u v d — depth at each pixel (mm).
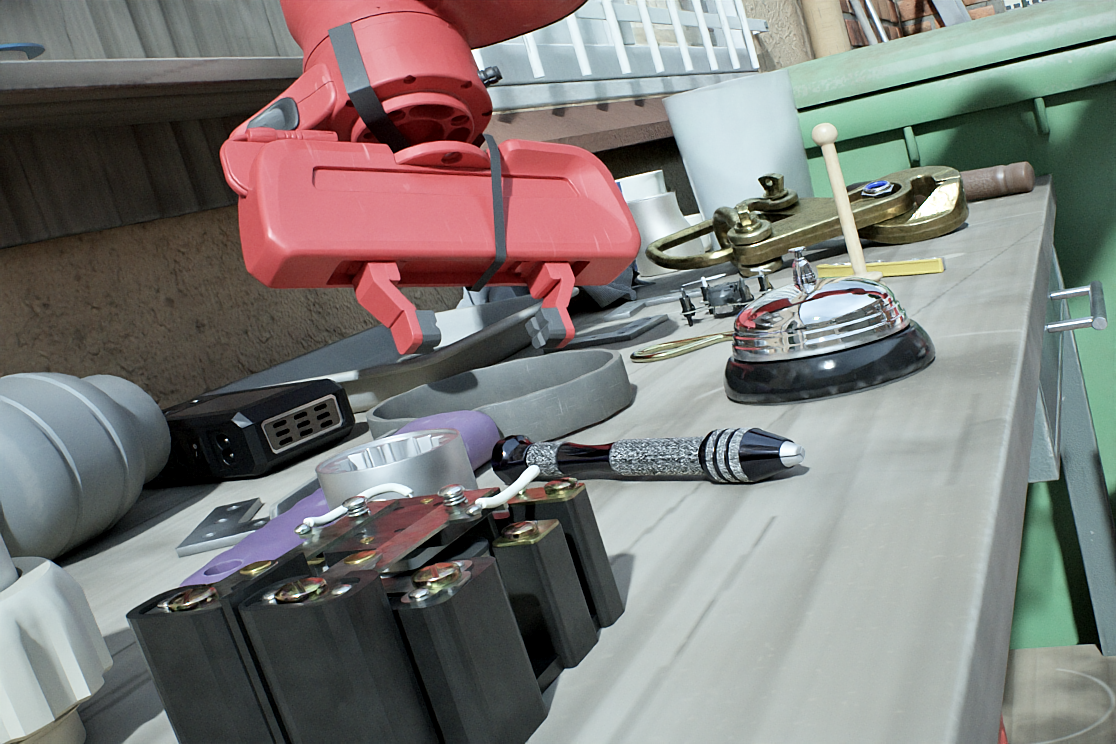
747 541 327
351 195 570
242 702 227
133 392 546
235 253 836
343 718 217
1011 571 314
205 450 582
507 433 499
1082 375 1183
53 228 669
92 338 706
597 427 514
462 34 643
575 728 241
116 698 319
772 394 474
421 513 276
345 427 613
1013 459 368
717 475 380
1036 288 622
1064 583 1365
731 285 730
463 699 227
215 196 798
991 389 423
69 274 698
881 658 239
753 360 484
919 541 297
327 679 216
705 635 271
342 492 335
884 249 886
